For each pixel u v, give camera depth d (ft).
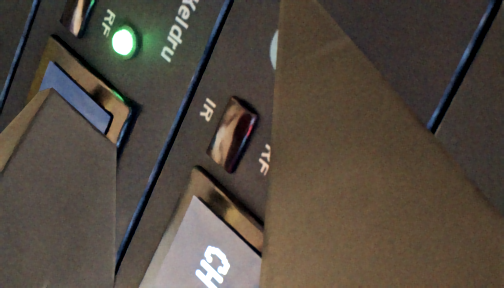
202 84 0.705
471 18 0.568
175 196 0.727
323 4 0.635
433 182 0.211
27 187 0.338
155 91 0.735
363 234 0.212
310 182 0.236
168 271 0.726
